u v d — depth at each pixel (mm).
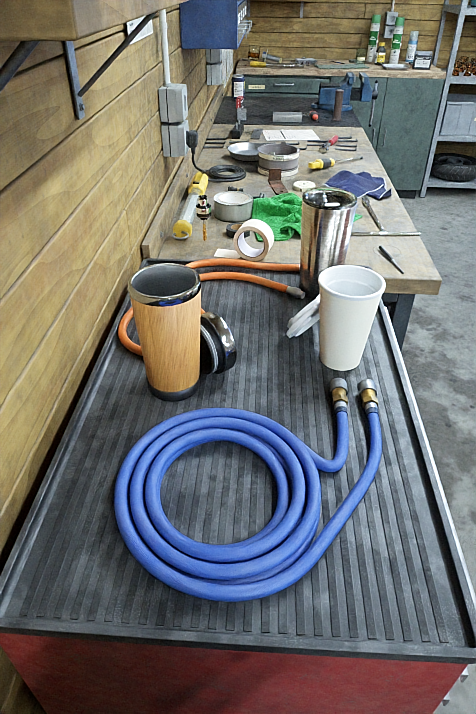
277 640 436
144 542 523
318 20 3615
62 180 674
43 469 650
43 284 630
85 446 626
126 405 685
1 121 511
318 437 640
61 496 568
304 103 2488
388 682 477
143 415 671
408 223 1338
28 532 522
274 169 1560
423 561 507
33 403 613
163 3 323
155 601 475
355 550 518
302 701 519
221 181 1577
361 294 731
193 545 493
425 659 432
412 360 2294
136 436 641
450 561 502
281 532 504
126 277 1006
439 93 3378
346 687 490
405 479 588
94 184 800
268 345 794
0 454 538
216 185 1558
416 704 508
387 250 1210
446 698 589
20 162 555
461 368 2250
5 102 517
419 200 3859
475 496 1706
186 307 601
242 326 835
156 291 664
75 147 713
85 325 784
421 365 2265
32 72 573
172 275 656
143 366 751
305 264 872
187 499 566
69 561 506
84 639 448
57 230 676
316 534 531
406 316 1197
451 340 2417
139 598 477
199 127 1883
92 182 789
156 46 1171
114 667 494
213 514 551
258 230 1111
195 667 481
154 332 615
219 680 497
